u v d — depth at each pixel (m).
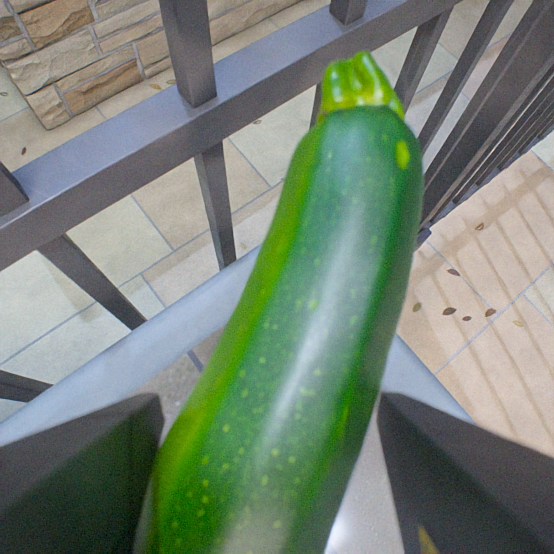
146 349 0.308
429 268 1.390
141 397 0.096
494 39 1.794
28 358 1.213
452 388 1.254
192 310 0.320
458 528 0.056
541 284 1.392
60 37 1.262
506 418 1.231
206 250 1.366
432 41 0.346
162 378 0.299
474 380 1.266
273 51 0.245
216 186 0.302
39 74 1.302
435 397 0.308
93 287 0.301
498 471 0.053
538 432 1.222
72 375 0.301
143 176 0.234
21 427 0.284
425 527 0.069
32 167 0.208
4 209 0.195
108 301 0.331
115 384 0.298
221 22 1.618
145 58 1.518
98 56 1.390
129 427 0.082
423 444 0.071
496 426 1.222
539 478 0.051
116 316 0.361
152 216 1.398
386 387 0.308
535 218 1.482
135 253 1.348
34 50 1.247
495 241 1.439
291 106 1.595
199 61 0.203
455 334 1.314
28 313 1.260
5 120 1.501
